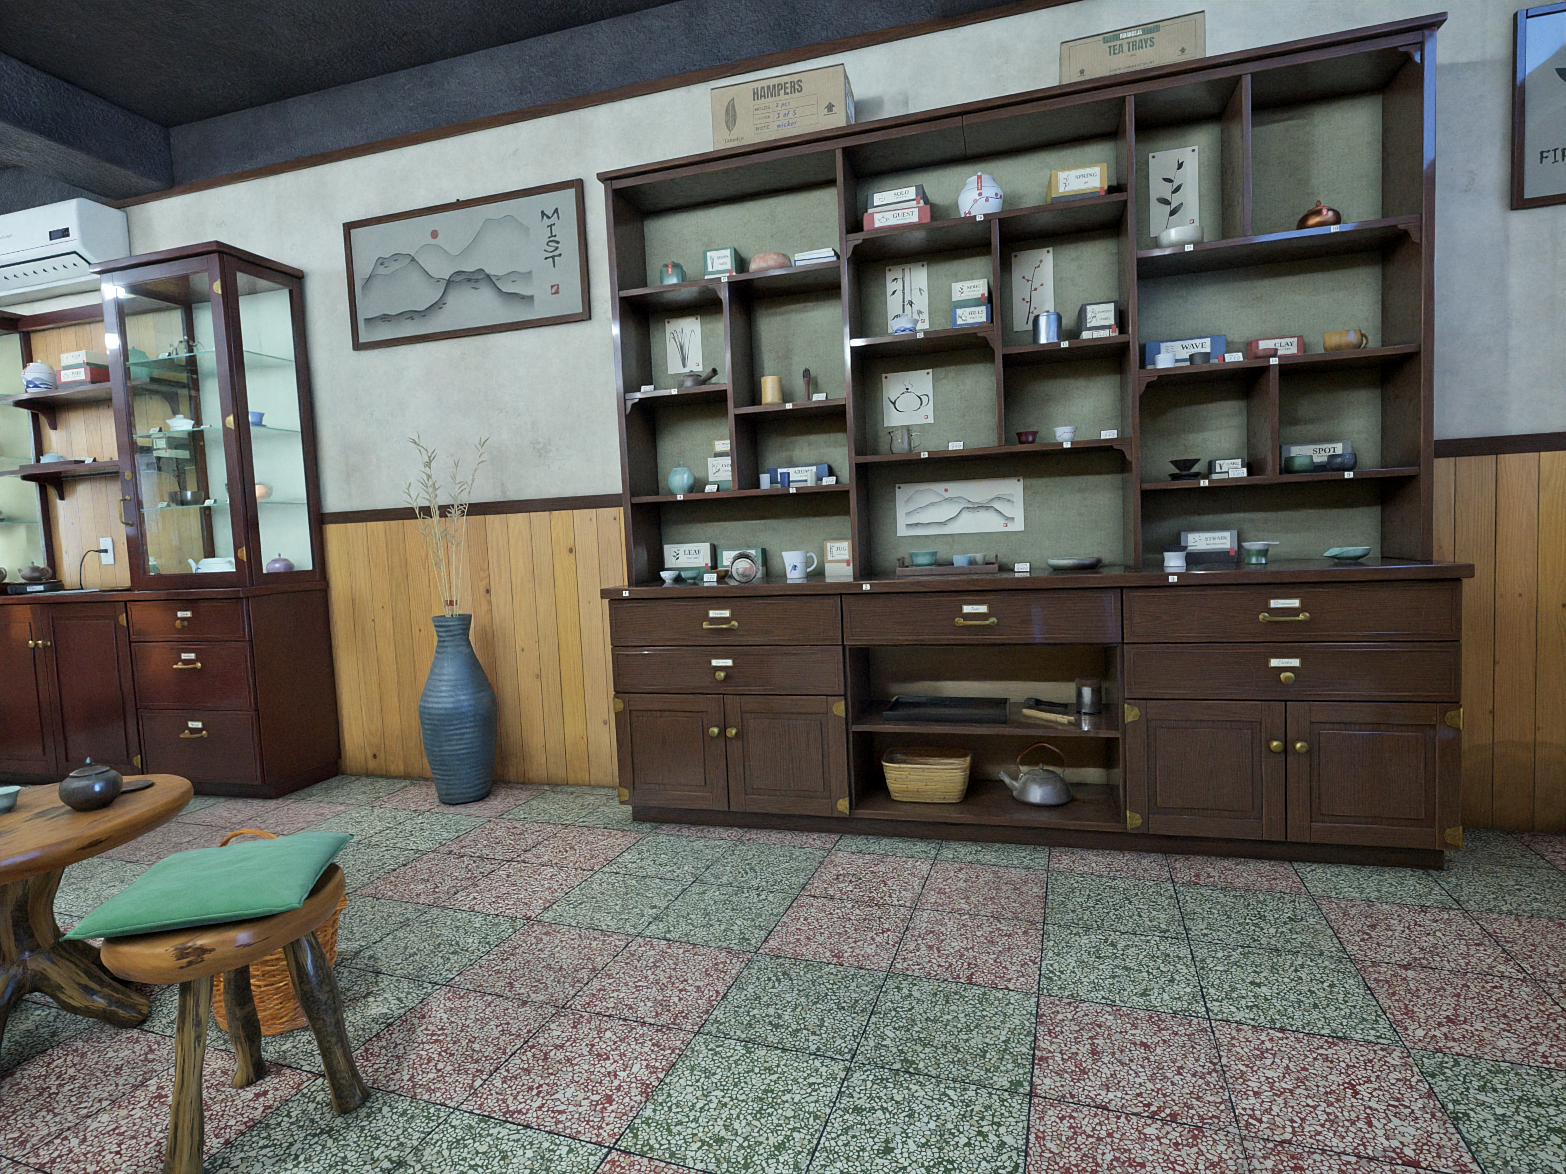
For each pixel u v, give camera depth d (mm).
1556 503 2195
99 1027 1643
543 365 3029
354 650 3363
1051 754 2602
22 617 3354
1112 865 2177
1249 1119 1248
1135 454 2258
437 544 2958
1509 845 2184
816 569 2776
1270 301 2339
